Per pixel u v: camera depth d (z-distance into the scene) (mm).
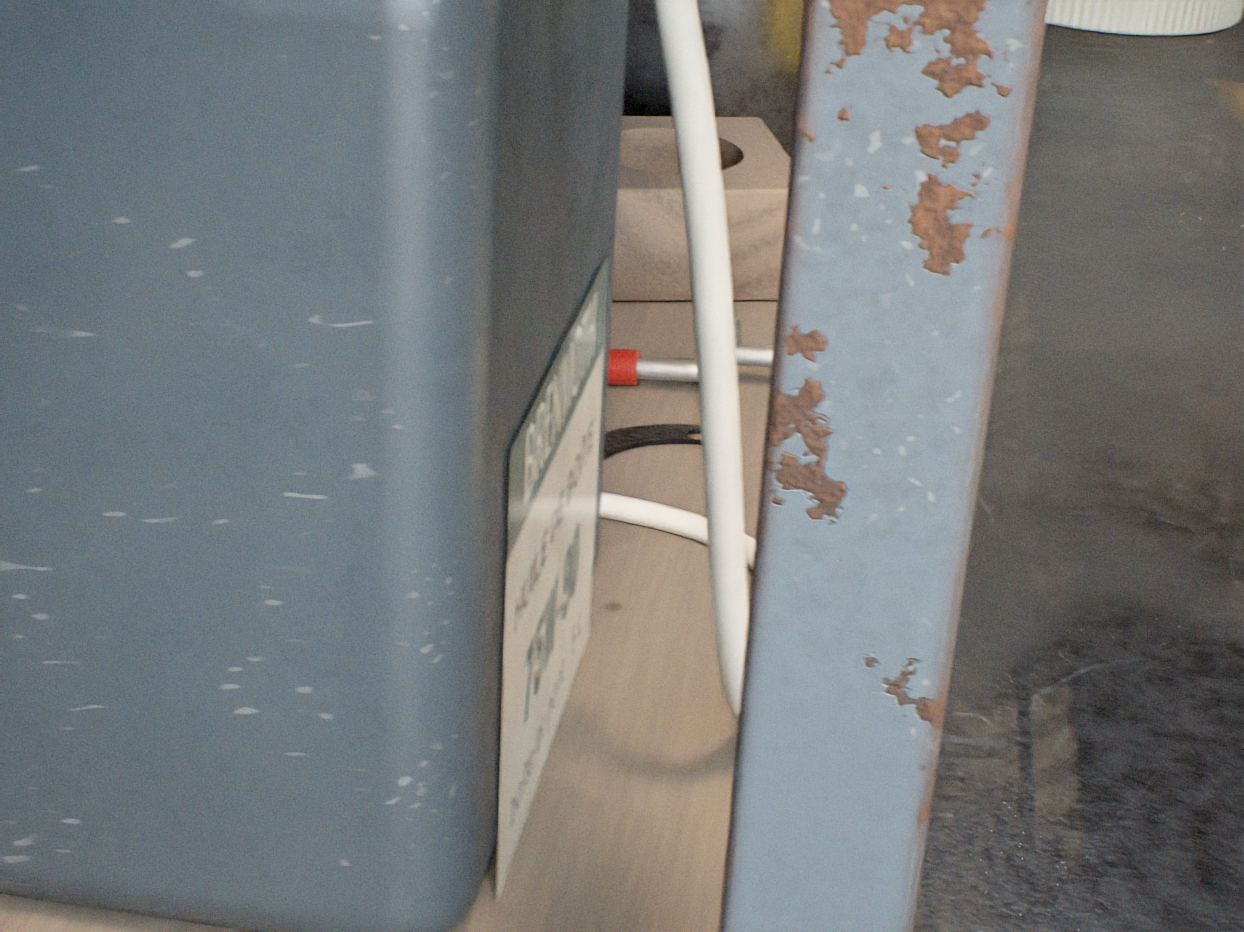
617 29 481
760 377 726
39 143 351
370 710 392
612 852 469
